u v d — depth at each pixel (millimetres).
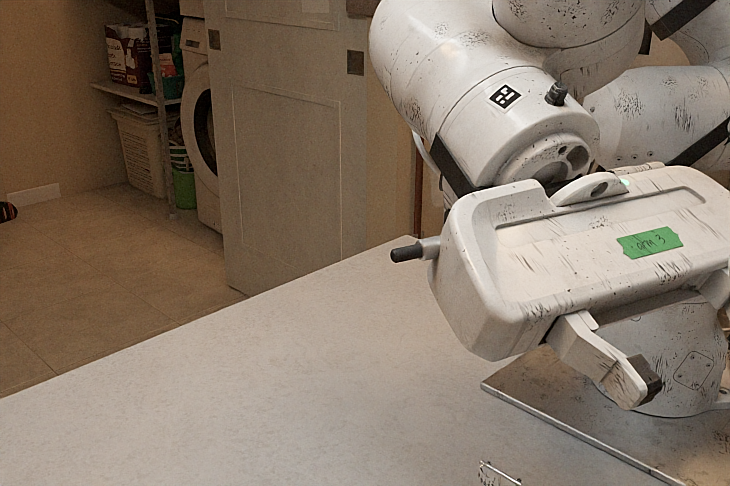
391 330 1016
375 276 1179
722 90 697
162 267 3045
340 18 1994
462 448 781
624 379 316
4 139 3590
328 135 2171
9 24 3456
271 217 2514
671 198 402
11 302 2751
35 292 2829
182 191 3637
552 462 760
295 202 2388
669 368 803
